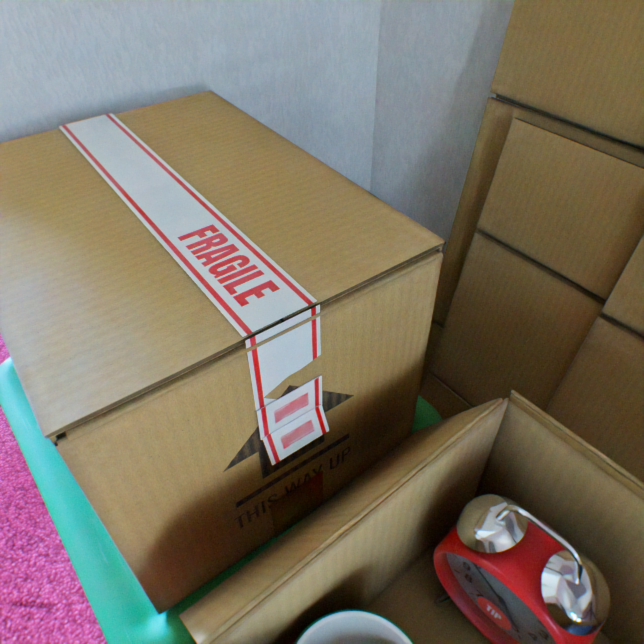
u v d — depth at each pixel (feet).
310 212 1.224
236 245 1.126
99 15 1.668
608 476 1.037
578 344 1.887
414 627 1.281
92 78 1.752
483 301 2.155
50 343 0.928
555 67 1.703
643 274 1.608
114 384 0.860
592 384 1.831
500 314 2.110
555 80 1.717
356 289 1.051
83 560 1.403
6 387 1.830
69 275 1.063
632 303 1.656
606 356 1.766
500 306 2.098
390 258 1.096
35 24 1.579
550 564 0.969
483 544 1.012
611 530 1.094
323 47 2.234
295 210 1.231
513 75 1.821
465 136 2.239
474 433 1.125
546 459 1.151
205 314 0.977
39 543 2.368
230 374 0.955
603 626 1.254
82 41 1.678
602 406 1.826
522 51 1.770
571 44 1.643
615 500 1.048
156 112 1.645
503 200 1.950
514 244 1.968
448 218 2.523
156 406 0.889
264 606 0.875
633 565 1.089
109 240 1.148
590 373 1.826
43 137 1.522
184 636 1.272
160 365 0.889
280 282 1.036
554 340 1.958
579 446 1.064
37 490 2.554
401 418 1.498
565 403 1.931
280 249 1.122
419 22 2.177
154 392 0.869
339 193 1.284
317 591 1.009
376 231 1.167
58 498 1.531
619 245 1.677
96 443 0.854
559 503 1.183
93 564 1.396
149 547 1.108
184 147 1.470
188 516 1.132
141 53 1.804
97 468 0.887
